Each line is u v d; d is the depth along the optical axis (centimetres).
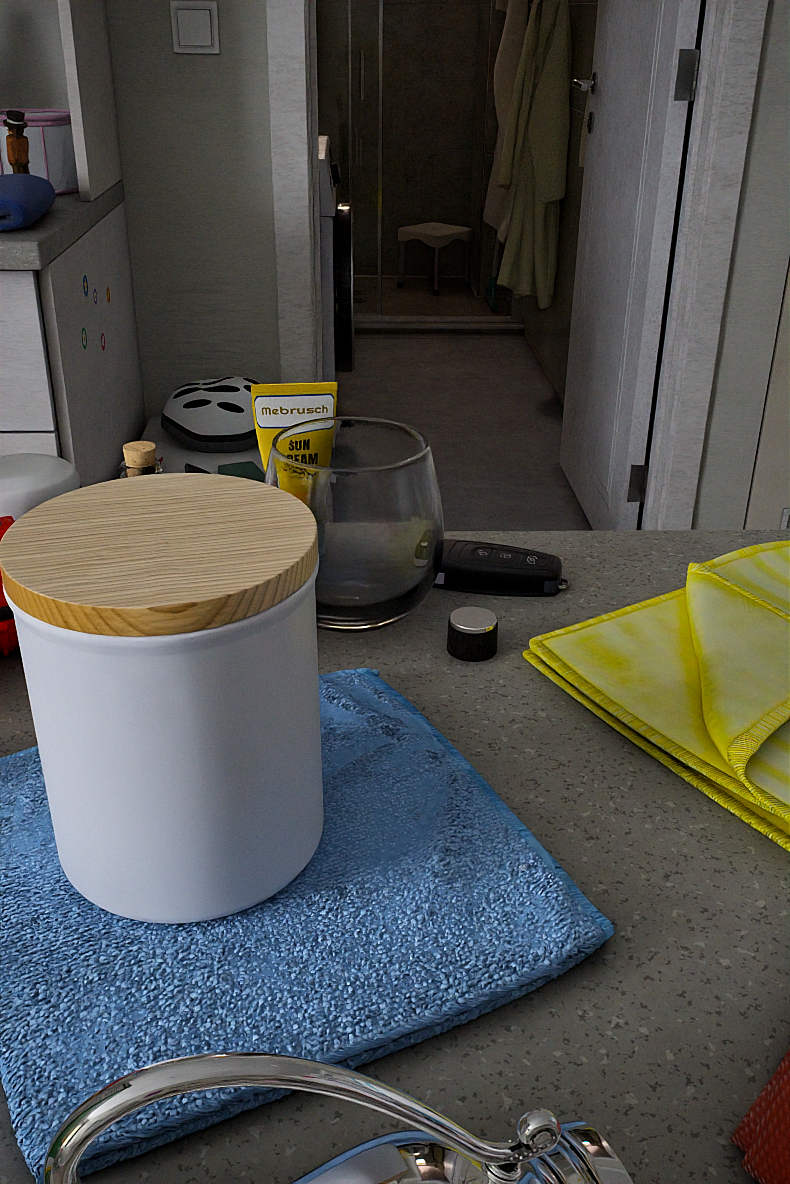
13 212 155.1
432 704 51.6
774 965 37.7
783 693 48.6
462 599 60.9
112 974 35.1
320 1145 31.5
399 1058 34.1
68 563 33.1
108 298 195.0
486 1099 32.9
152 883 35.8
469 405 383.6
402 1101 19.7
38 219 167.2
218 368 226.5
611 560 65.5
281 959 35.9
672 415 235.2
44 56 198.9
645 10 234.2
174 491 37.9
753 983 37.0
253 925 37.1
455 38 505.8
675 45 214.4
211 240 214.8
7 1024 33.5
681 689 51.2
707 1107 32.8
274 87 201.5
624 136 252.5
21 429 165.8
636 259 243.7
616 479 263.8
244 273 218.0
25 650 33.9
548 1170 23.4
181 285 218.5
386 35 504.0
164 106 203.5
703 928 39.2
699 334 226.1
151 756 33.3
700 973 37.3
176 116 204.4
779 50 203.8
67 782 35.1
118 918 37.3
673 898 40.5
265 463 61.1
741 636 52.6
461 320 471.0
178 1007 34.1
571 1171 23.1
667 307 258.1
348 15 417.2
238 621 32.1
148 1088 17.8
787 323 227.4
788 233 219.1
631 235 247.6
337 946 36.4
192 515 36.2
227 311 221.2
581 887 40.9
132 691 32.2
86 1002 34.1
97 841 35.5
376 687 50.6
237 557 33.5
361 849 40.6
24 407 164.2
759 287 223.7
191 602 31.1
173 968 35.4
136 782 33.8
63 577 32.3
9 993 34.6
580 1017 35.6
